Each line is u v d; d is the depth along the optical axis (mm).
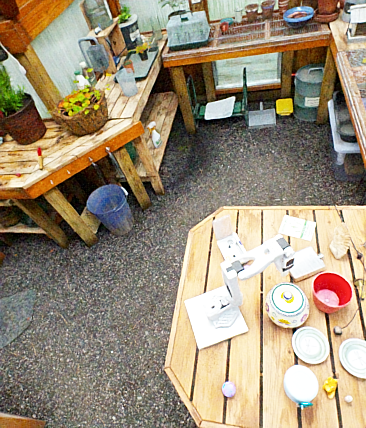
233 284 768
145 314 1849
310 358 814
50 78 1801
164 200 2426
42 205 2250
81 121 1698
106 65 2137
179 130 2972
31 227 2207
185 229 2196
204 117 2797
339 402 752
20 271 2271
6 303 2110
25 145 1903
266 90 2914
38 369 1770
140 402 1553
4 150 1919
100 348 1775
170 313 1823
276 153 2491
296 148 2480
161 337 1740
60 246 2345
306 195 2160
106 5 2071
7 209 2110
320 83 2359
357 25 1819
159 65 2350
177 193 2445
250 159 2504
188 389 839
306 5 2128
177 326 956
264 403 782
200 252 1109
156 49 2376
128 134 1851
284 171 2344
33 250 2377
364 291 904
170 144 2866
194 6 2387
